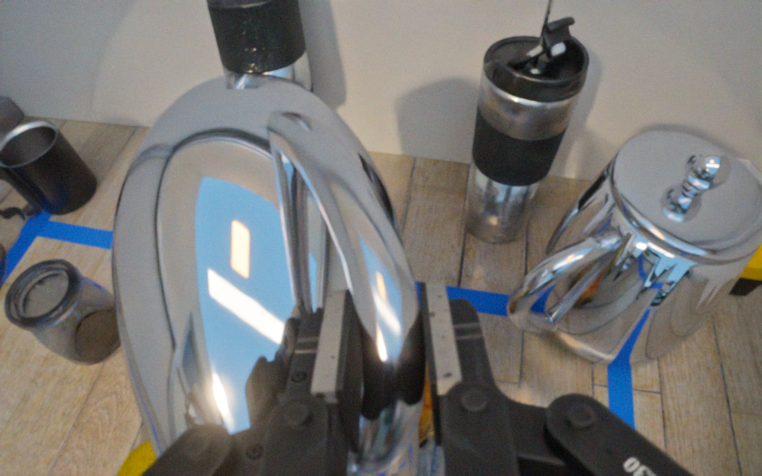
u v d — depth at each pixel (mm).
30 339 409
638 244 252
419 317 109
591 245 263
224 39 343
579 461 72
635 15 346
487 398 83
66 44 476
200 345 141
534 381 387
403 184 511
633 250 256
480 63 415
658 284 257
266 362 142
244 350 141
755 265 385
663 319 274
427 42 407
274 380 141
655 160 270
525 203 409
